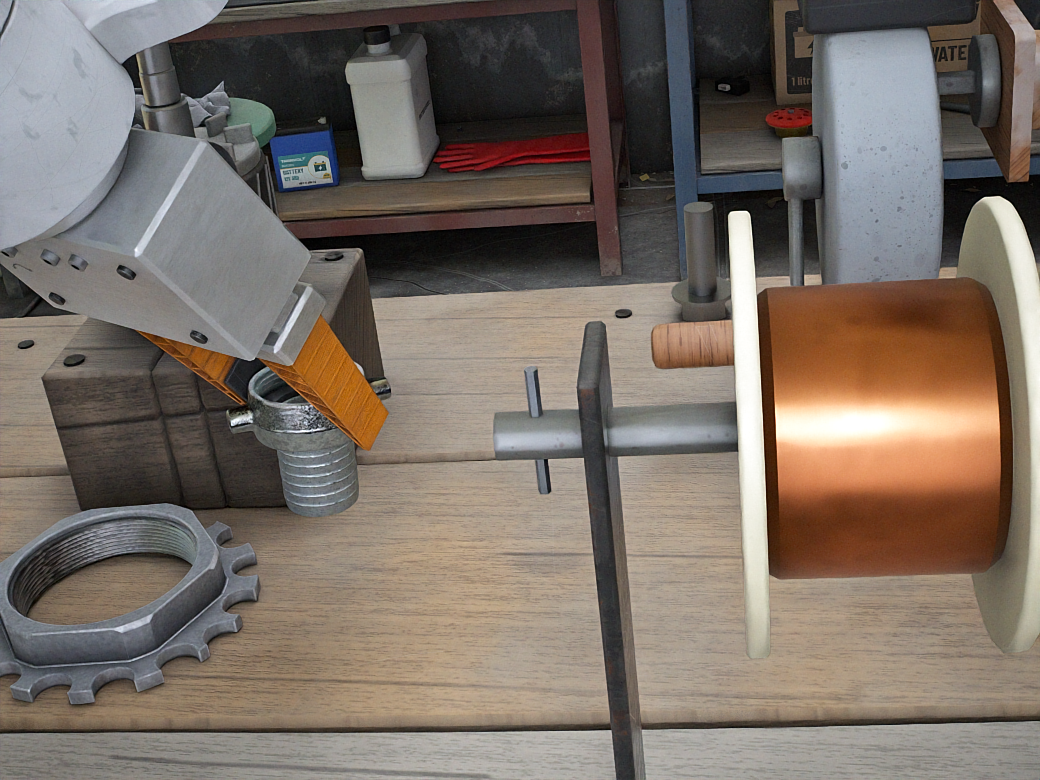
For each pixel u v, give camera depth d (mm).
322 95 3176
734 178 2587
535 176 2793
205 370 575
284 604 645
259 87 3181
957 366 311
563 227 2978
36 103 410
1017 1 2929
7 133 407
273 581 661
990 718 542
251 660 613
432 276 2838
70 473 717
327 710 581
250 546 675
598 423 333
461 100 3150
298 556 676
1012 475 311
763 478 298
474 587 641
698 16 3010
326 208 2766
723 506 674
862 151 590
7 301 2958
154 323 494
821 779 520
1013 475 310
